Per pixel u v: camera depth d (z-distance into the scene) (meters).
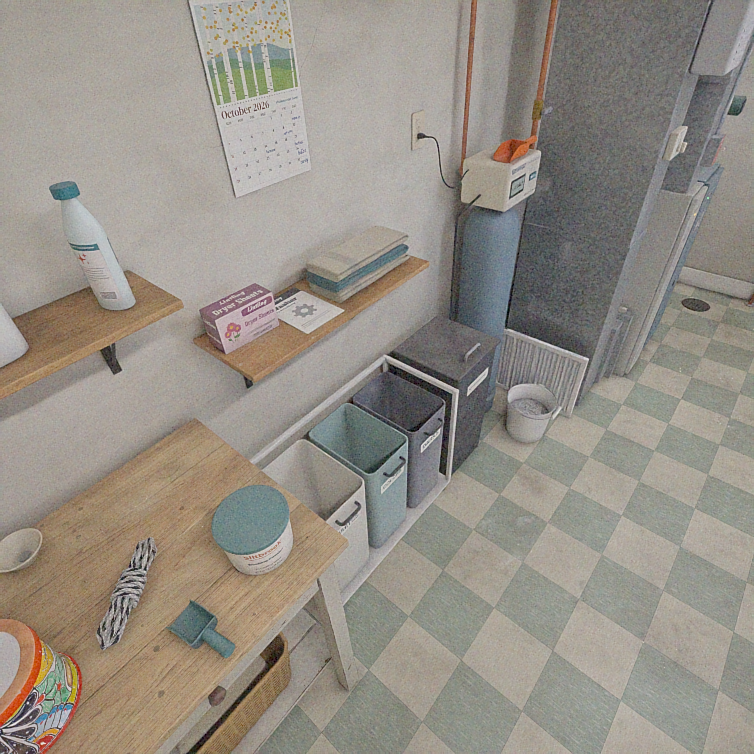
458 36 1.565
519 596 1.766
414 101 1.526
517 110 2.057
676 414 2.428
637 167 1.747
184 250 1.116
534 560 1.870
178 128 0.996
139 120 0.933
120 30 0.851
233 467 1.173
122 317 0.878
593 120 1.762
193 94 0.992
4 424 0.964
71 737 0.761
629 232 1.884
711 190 2.238
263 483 1.130
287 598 0.915
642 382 2.626
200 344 1.214
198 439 1.253
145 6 0.865
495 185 1.699
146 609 0.913
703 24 1.444
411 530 2.000
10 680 0.688
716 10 1.408
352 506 1.511
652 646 1.613
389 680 1.577
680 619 1.674
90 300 0.934
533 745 1.425
